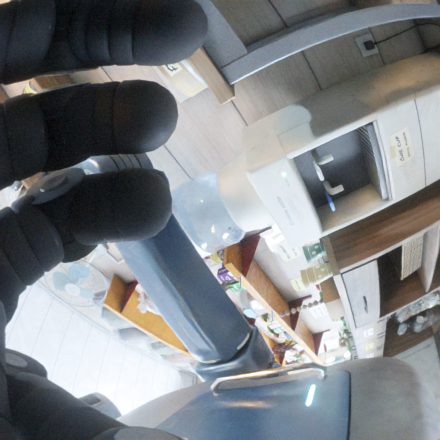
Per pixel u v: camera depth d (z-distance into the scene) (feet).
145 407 0.787
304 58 2.280
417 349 4.431
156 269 1.120
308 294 5.133
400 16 0.712
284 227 2.229
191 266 1.217
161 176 0.226
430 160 1.579
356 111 1.606
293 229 2.237
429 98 1.223
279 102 2.684
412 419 0.234
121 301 4.923
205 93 2.688
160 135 0.180
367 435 0.265
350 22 0.870
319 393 0.535
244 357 1.075
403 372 0.460
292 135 1.914
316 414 0.433
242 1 1.897
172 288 1.110
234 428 0.493
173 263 1.157
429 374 3.532
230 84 1.235
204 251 2.662
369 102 1.565
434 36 1.253
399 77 1.545
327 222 2.288
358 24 0.864
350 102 1.759
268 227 3.949
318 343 6.267
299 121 2.017
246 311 4.317
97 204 0.180
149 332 5.111
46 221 0.166
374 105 1.496
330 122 1.716
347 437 0.291
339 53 2.149
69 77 2.465
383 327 3.267
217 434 0.479
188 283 1.155
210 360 1.115
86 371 5.951
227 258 3.446
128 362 7.564
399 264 3.090
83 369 5.900
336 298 3.056
